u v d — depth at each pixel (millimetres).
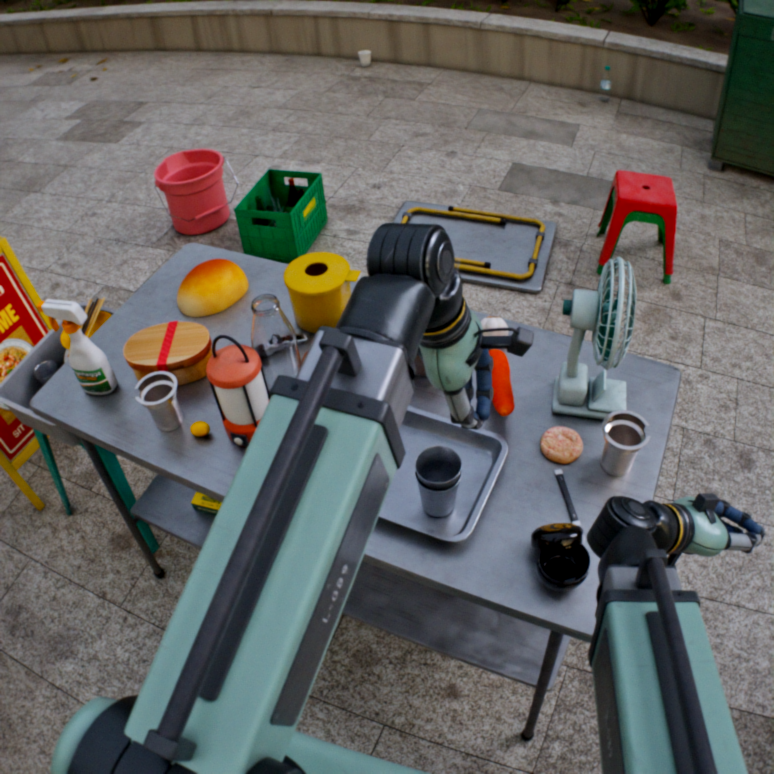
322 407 469
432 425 1187
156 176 2877
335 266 1347
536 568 965
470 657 1356
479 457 1150
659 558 545
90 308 1750
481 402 746
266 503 409
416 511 1084
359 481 443
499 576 995
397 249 547
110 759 359
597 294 1049
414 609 1444
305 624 406
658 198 2431
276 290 1498
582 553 979
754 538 748
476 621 1413
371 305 517
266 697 378
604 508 692
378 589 1483
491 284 2642
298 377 493
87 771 355
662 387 1231
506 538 1039
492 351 1261
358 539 467
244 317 1442
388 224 569
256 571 415
